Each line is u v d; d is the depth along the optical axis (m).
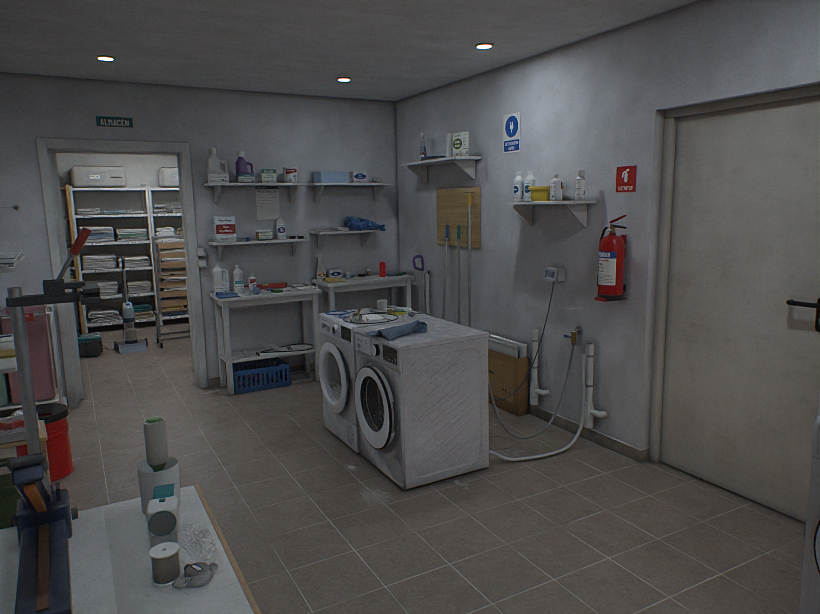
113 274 8.570
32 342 4.561
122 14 3.248
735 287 3.297
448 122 5.336
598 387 4.089
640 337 3.744
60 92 4.782
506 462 3.877
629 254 3.756
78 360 5.276
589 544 2.947
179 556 1.286
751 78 3.012
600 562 2.802
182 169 5.279
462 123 5.155
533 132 4.401
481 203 5.029
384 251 6.294
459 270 5.245
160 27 3.487
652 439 3.834
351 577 2.723
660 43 3.432
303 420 4.702
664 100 3.442
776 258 3.095
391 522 3.179
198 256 5.428
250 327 5.735
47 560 1.174
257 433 4.454
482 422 3.707
